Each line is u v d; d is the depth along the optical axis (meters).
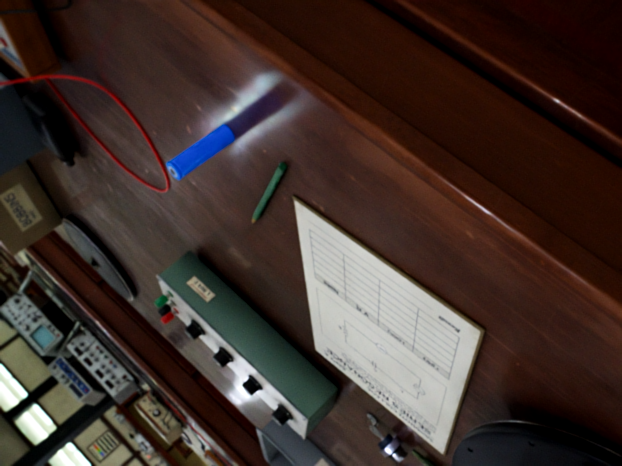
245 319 0.891
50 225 1.574
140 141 0.788
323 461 1.219
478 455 0.570
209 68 0.538
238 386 1.401
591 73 0.481
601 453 0.469
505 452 0.539
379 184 0.471
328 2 0.523
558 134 0.468
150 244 1.109
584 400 0.466
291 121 0.500
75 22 0.683
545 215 0.432
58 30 0.735
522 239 0.403
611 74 0.482
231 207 0.716
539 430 0.501
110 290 2.857
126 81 0.690
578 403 0.475
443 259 0.476
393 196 0.468
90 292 2.862
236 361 0.906
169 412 3.188
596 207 0.438
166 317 0.961
